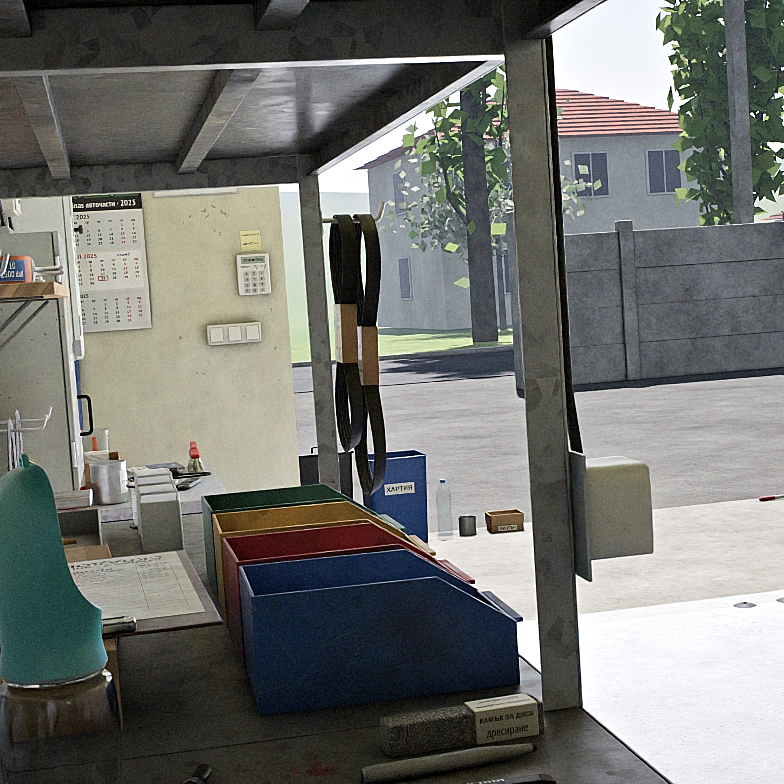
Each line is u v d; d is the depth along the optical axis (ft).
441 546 24.879
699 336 59.756
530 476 3.166
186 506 12.483
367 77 4.189
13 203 10.876
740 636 17.561
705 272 59.676
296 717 3.285
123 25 2.926
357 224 6.645
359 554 3.725
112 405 16.544
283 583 3.690
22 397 10.567
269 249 16.813
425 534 25.294
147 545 5.069
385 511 25.076
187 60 2.958
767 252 60.183
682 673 16.136
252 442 16.921
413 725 2.962
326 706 3.340
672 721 14.456
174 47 2.951
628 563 22.376
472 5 3.079
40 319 10.558
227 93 3.880
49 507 2.628
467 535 25.780
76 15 2.905
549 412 3.165
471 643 3.399
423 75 4.215
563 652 3.209
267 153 6.264
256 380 16.882
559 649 3.207
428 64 4.017
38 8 2.890
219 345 16.762
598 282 58.661
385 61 3.087
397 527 4.853
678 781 12.759
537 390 3.156
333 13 3.016
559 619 3.202
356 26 3.028
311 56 3.012
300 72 4.007
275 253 16.831
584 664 16.781
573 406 3.214
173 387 16.680
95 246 16.343
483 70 3.512
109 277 16.399
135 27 2.931
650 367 59.398
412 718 2.991
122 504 12.551
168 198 16.525
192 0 2.939
